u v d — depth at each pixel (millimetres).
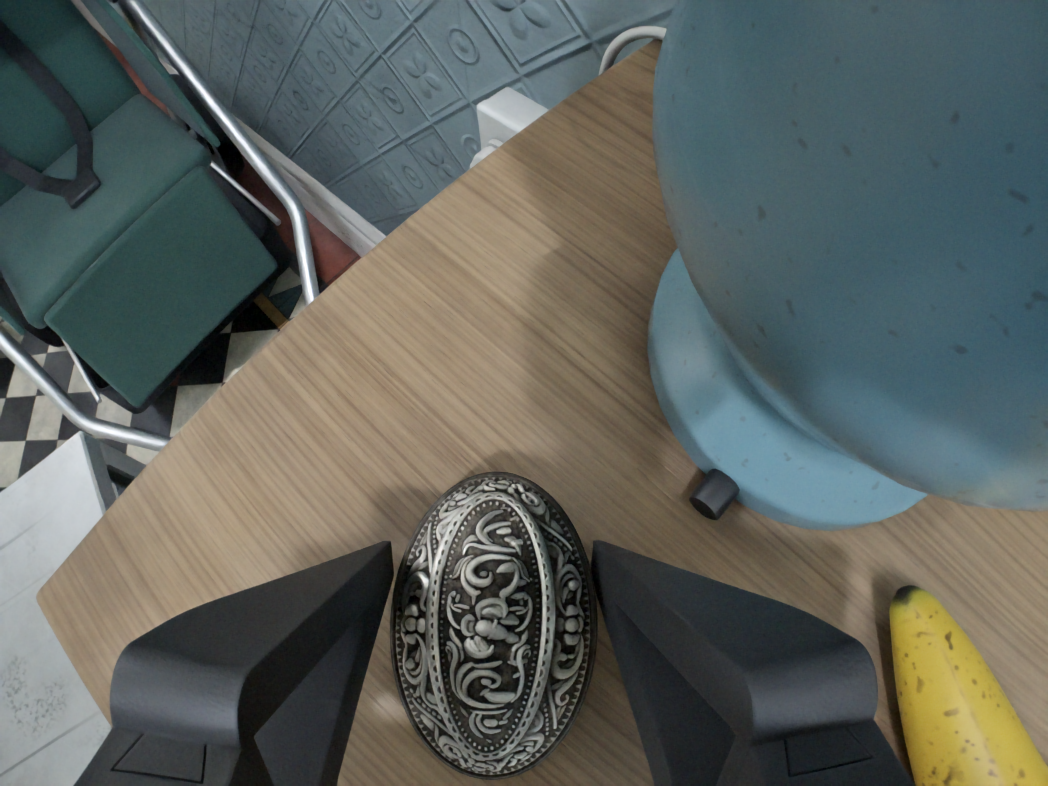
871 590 159
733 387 153
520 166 217
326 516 171
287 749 90
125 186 672
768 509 158
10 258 641
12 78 631
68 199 655
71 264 629
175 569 165
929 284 56
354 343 191
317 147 905
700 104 77
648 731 101
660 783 94
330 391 185
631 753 145
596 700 151
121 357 708
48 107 673
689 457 175
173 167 678
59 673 191
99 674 151
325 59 635
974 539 162
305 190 1098
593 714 150
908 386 67
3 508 217
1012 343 52
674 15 86
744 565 163
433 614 124
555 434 179
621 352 188
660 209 208
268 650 72
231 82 975
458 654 118
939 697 122
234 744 61
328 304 197
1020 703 142
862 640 153
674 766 91
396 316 195
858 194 57
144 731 60
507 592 121
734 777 67
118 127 723
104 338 682
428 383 186
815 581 161
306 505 172
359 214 1015
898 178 51
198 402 1050
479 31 416
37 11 619
